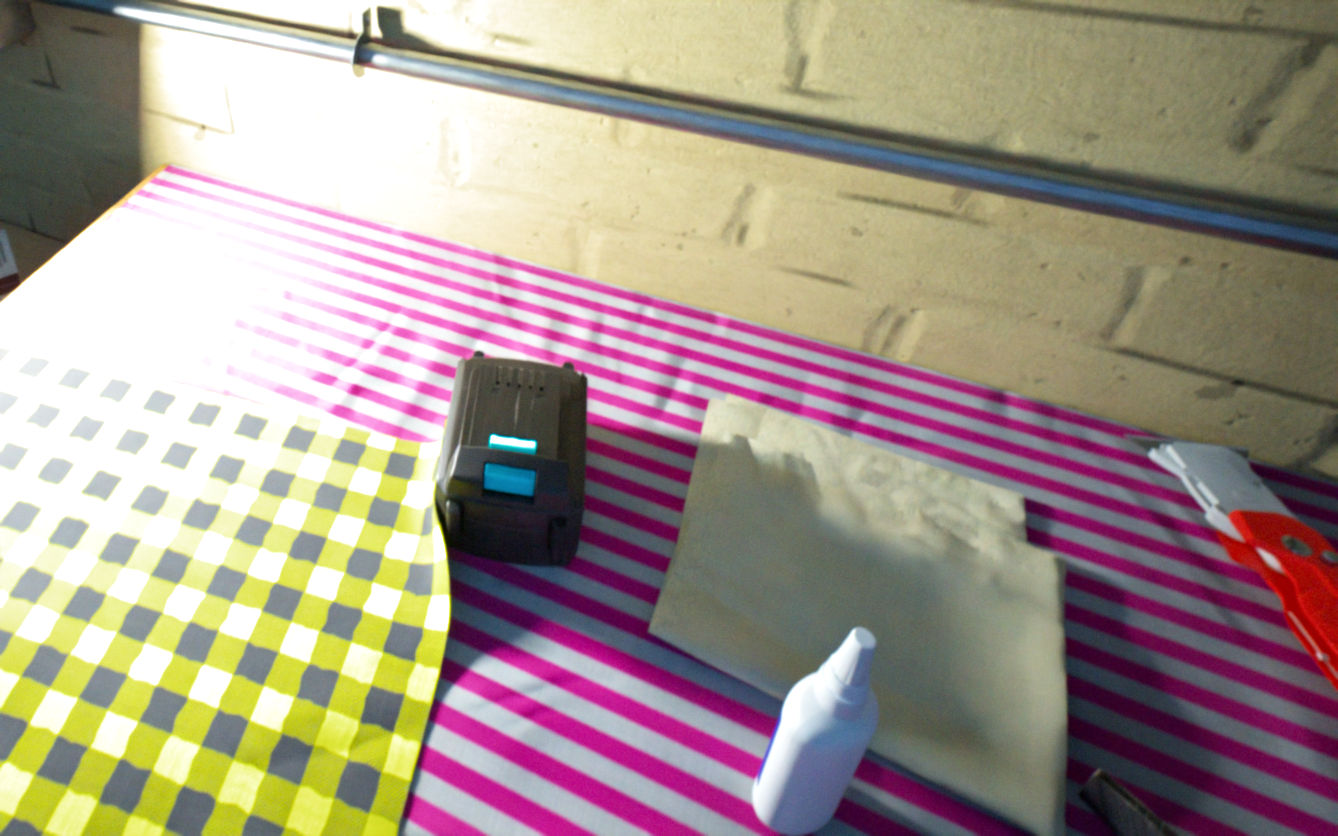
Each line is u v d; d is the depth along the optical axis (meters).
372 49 0.629
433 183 0.695
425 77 0.616
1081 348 0.533
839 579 0.460
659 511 0.502
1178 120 0.454
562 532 0.450
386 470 0.531
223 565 0.483
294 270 0.688
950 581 0.458
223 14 0.705
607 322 0.628
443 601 0.453
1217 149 0.453
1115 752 0.398
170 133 0.804
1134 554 0.472
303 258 0.699
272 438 0.554
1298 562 0.448
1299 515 0.489
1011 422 0.543
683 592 0.458
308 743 0.408
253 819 0.384
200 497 0.520
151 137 0.819
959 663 0.425
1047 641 0.426
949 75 0.490
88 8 0.732
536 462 0.454
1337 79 0.419
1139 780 0.389
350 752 0.404
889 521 0.487
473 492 0.457
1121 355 0.525
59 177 0.916
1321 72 0.421
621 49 0.570
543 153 0.636
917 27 0.486
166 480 0.530
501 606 0.460
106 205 0.903
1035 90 0.475
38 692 0.431
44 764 0.405
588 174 0.627
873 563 0.467
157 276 0.688
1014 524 0.484
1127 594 0.455
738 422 0.548
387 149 0.699
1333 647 0.417
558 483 0.448
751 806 0.383
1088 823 0.377
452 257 0.693
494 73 0.594
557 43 0.588
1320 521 0.486
